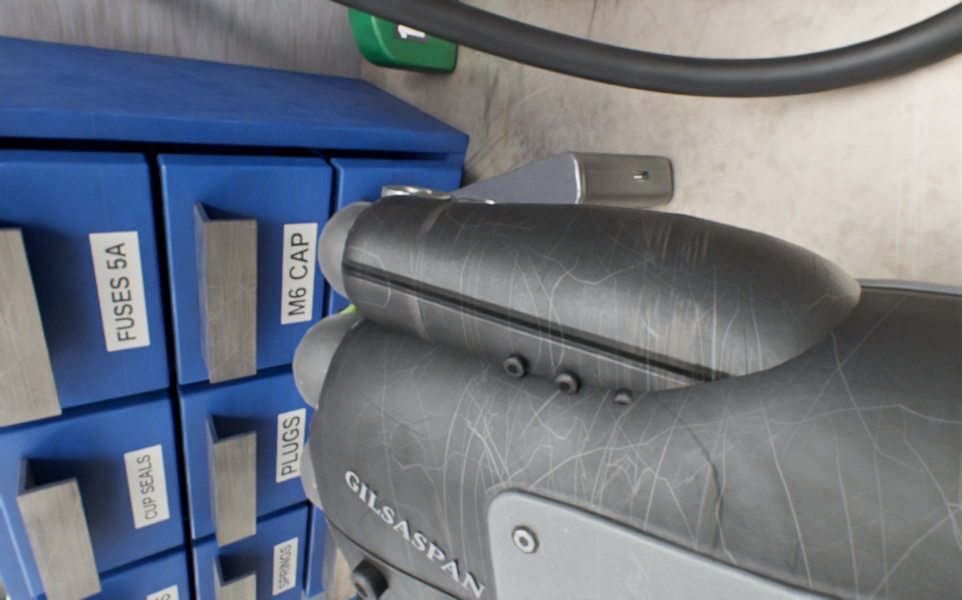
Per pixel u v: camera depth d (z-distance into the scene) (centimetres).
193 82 30.3
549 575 5.7
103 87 25.4
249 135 25.5
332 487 8.0
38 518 24.5
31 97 21.7
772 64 15.5
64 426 25.5
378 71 42.1
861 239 16.4
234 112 26.2
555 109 26.5
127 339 25.1
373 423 7.0
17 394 21.3
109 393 25.9
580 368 5.6
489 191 22.5
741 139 19.1
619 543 5.1
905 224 15.5
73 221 21.5
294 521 38.6
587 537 5.3
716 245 5.4
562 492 5.5
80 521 25.8
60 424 25.3
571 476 5.5
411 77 38.0
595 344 5.4
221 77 33.2
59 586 27.0
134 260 23.5
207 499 32.9
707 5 19.6
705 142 20.2
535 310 5.7
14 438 24.4
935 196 14.8
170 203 23.2
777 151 18.1
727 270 5.1
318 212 27.5
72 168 20.6
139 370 26.2
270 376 31.2
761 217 18.8
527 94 28.1
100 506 28.8
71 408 26.2
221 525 31.3
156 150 37.9
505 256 6.0
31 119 20.7
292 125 26.5
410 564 7.3
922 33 13.6
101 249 22.5
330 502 8.3
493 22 16.0
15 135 20.6
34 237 21.0
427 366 6.7
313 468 8.7
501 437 5.9
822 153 17.0
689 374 5.0
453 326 6.4
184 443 30.0
